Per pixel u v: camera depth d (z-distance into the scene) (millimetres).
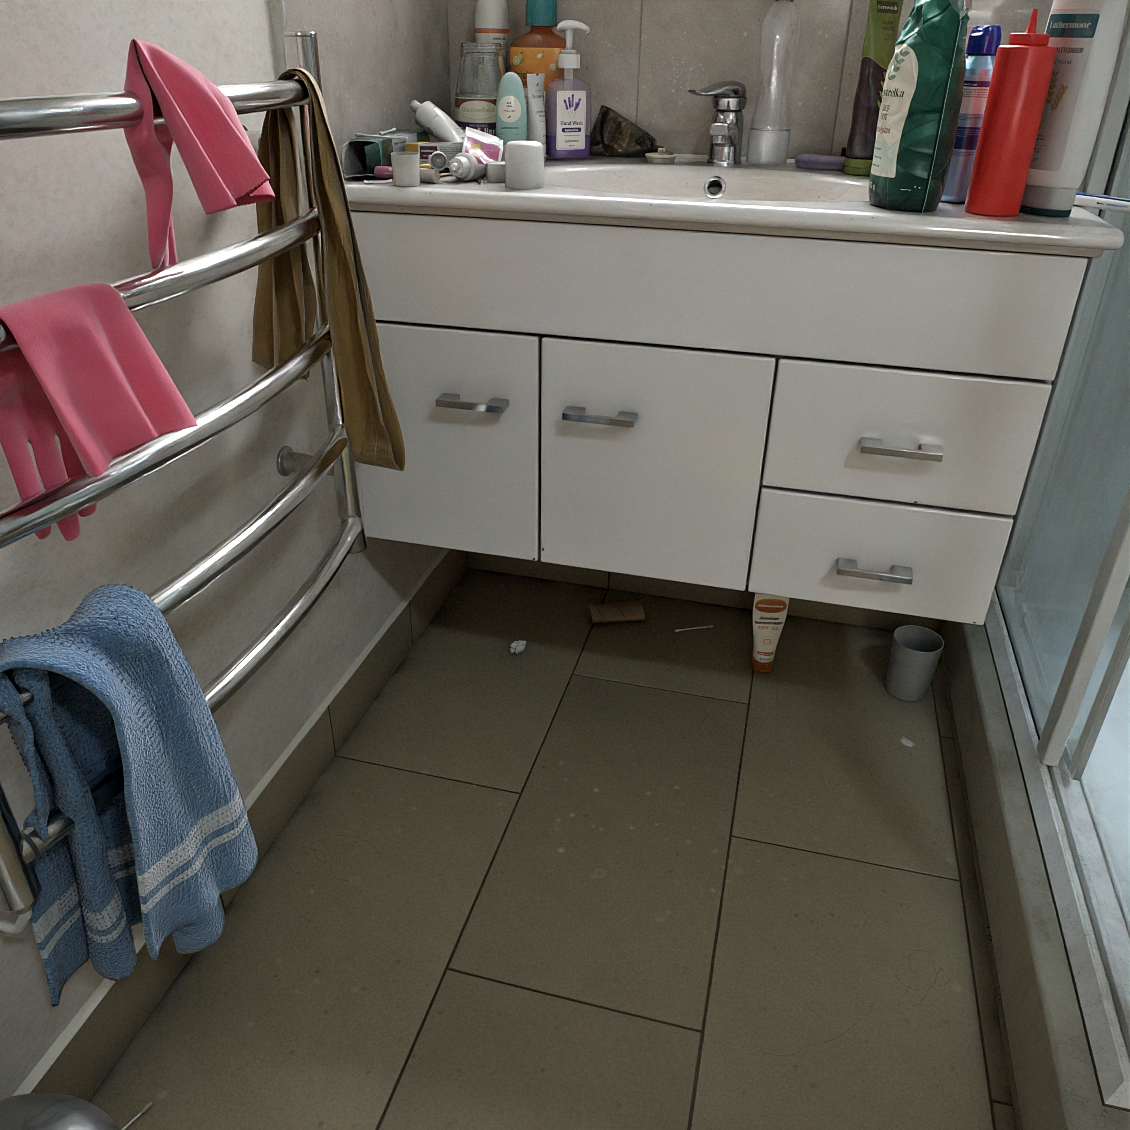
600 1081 949
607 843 1238
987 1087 947
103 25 753
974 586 1118
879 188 966
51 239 735
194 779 757
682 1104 929
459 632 1678
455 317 1125
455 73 1430
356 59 1147
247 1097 927
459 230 1071
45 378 574
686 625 1710
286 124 888
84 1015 900
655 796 1317
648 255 1029
